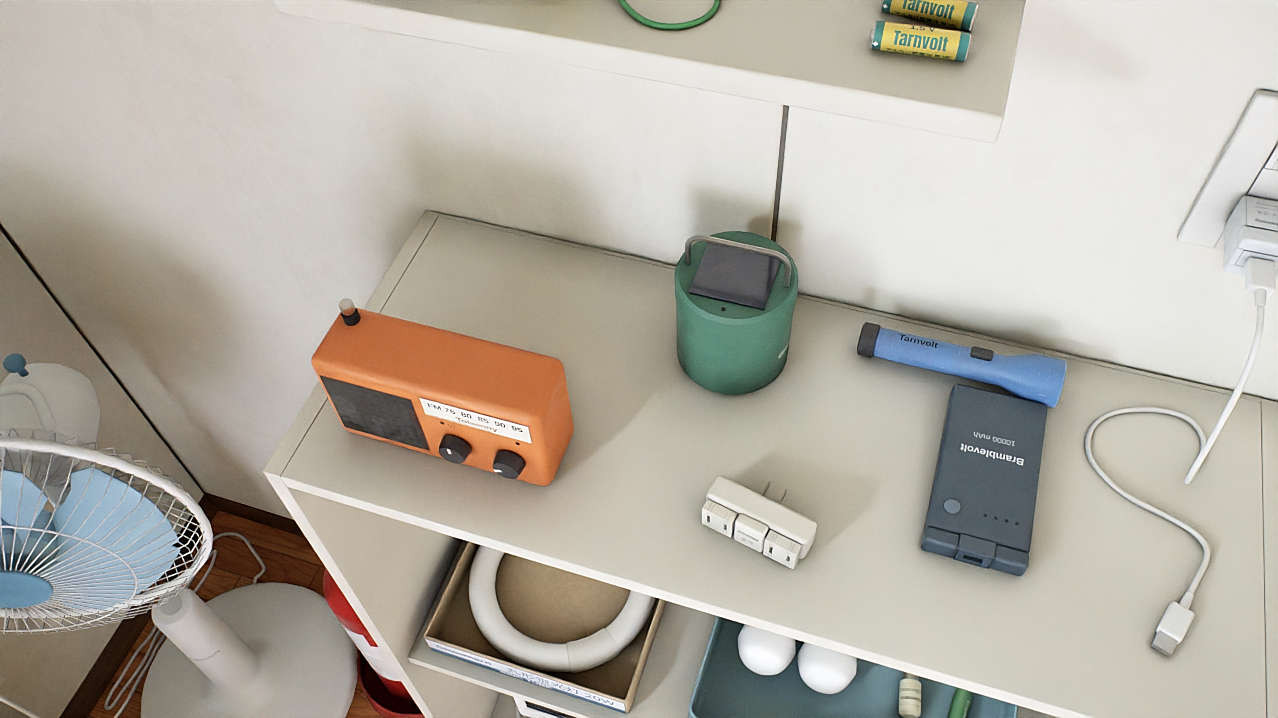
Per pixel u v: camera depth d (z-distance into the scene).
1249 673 0.639
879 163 0.707
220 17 0.804
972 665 0.650
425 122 0.823
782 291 0.717
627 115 0.747
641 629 1.069
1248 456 0.730
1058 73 0.609
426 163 0.863
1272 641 0.651
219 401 1.398
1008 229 0.715
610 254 0.869
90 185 1.065
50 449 0.890
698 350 0.747
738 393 0.773
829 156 0.716
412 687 1.125
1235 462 0.728
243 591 1.642
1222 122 0.600
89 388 1.095
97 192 1.072
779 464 0.742
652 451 0.752
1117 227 0.684
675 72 0.553
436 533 1.077
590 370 0.798
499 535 0.717
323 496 0.755
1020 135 0.652
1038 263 0.731
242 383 1.328
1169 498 0.713
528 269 0.862
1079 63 0.600
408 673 1.095
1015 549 0.678
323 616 1.610
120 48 0.874
